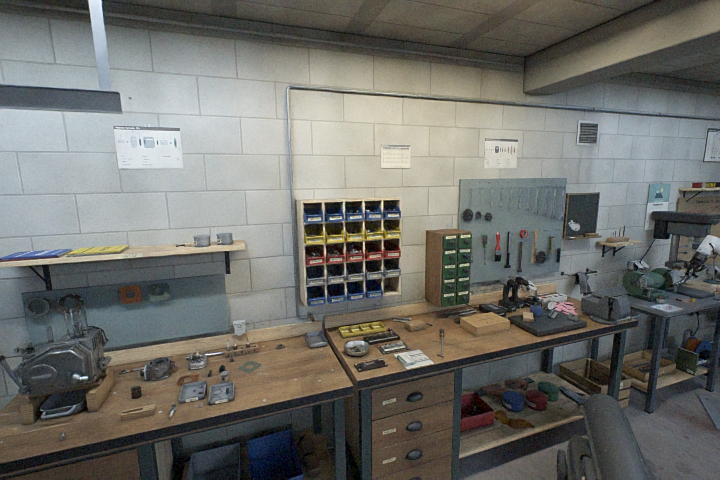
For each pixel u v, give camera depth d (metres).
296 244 2.104
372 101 2.129
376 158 2.194
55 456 1.260
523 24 1.926
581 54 2.054
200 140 1.844
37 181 1.638
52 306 1.708
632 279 2.781
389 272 2.124
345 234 2.021
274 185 2.008
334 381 1.675
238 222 1.971
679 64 2.647
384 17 1.821
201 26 1.750
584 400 2.546
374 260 2.240
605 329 2.197
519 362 2.892
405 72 2.173
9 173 1.599
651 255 3.267
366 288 2.120
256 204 1.990
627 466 1.630
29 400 1.416
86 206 1.718
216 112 1.849
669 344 3.585
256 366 1.818
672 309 2.603
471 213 2.430
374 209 2.162
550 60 2.253
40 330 1.706
